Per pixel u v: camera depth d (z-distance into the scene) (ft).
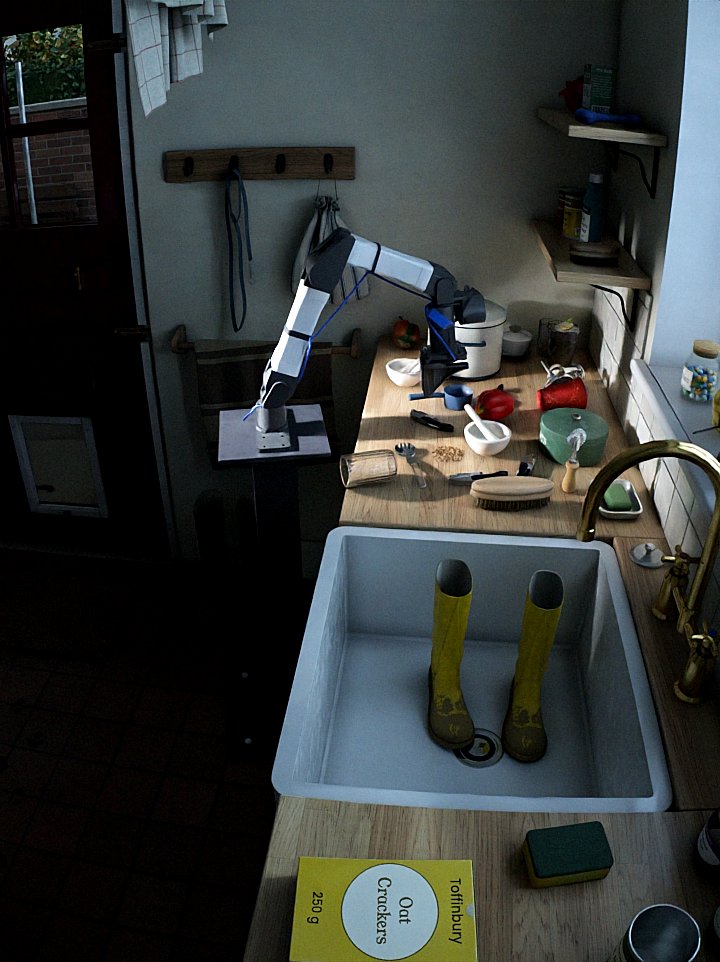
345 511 4.689
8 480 8.942
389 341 7.099
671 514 4.314
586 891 2.500
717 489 3.060
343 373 7.482
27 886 5.310
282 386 5.245
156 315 7.368
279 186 6.562
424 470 5.098
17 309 7.624
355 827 2.801
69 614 8.187
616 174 5.874
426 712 4.359
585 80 5.047
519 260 6.668
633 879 2.523
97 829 5.861
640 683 3.453
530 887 2.536
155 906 5.267
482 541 4.469
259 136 6.330
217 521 7.946
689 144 4.183
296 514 5.775
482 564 4.537
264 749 6.639
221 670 7.555
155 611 8.310
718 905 2.373
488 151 6.177
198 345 7.167
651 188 4.795
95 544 9.209
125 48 6.083
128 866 5.570
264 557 5.948
